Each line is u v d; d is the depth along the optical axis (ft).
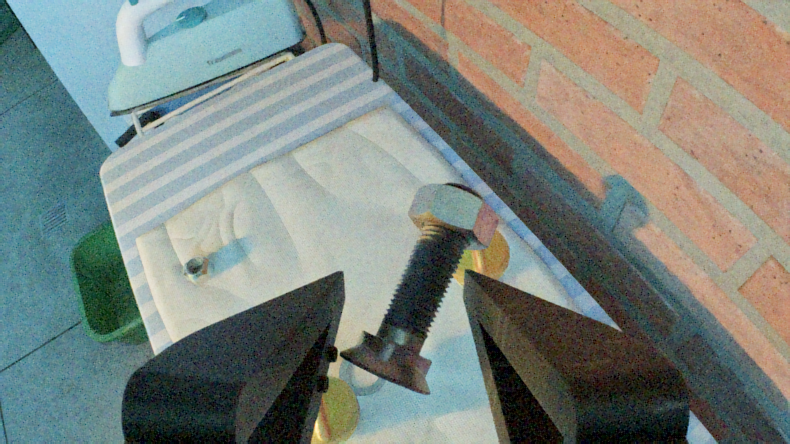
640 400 0.224
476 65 1.800
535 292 1.310
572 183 1.649
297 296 0.385
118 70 1.873
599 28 1.167
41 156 6.053
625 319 1.754
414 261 0.449
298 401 0.366
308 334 0.355
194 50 1.905
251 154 1.695
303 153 1.658
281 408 0.361
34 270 5.018
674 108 1.089
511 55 1.563
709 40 0.901
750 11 0.779
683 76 1.021
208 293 1.405
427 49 2.060
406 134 1.658
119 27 1.725
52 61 3.576
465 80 1.924
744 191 1.011
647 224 1.389
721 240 1.149
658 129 1.177
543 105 1.554
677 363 1.584
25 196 5.677
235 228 1.520
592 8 1.158
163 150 1.757
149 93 1.958
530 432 0.341
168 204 1.613
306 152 1.659
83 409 4.101
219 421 0.226
